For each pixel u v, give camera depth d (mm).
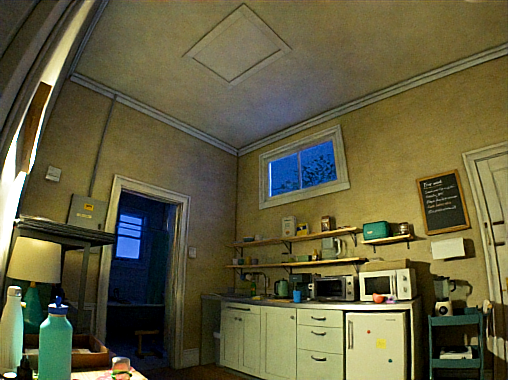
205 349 2955
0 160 218
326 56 2378
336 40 2178
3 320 506
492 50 1904
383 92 2751
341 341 1872
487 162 1867
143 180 2950
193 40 2222
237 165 4276
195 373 2551
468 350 1443
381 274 1973
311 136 3349
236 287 3604
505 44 1808
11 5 168
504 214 1687
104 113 2718
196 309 3067
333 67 2514
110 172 2655
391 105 2685
